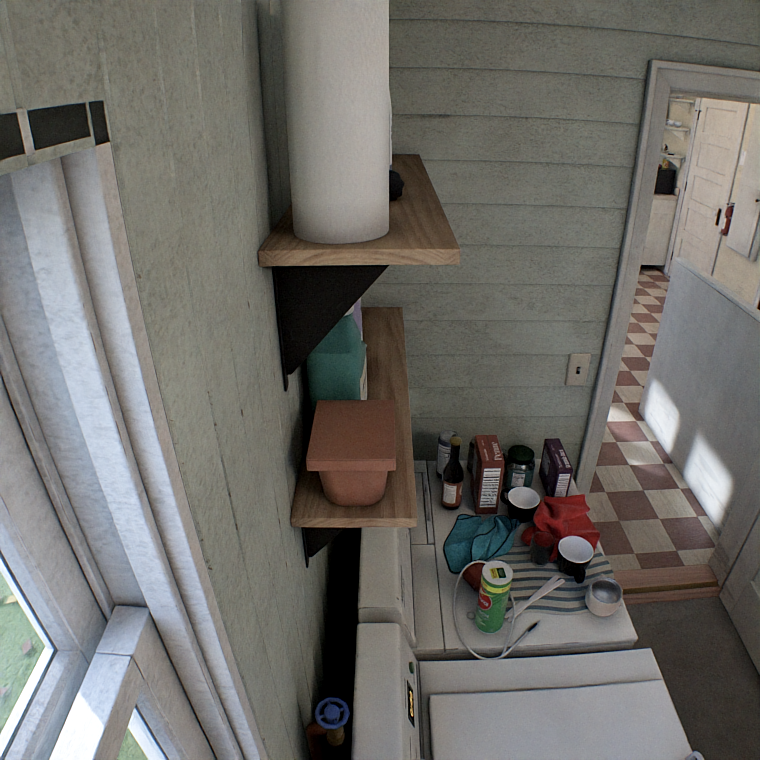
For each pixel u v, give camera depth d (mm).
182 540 400
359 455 800
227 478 513
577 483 1909
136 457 361
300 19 536
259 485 645
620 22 1216
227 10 477
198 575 422
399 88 1307
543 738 961
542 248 1516
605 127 1349
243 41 540
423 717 1031
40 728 336
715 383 2715
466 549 1411
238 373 558
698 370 2884
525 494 1546
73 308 293
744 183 4462
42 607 363
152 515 384
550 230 1487
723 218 4926
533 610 1254
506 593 1140
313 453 804
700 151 5299
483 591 1150
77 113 242
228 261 518
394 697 925
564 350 1670
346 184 617
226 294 513
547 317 1615
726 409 2613
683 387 3049
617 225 1478
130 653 397
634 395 3841
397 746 846
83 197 274
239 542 554
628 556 2546
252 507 608
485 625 1191
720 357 2667
